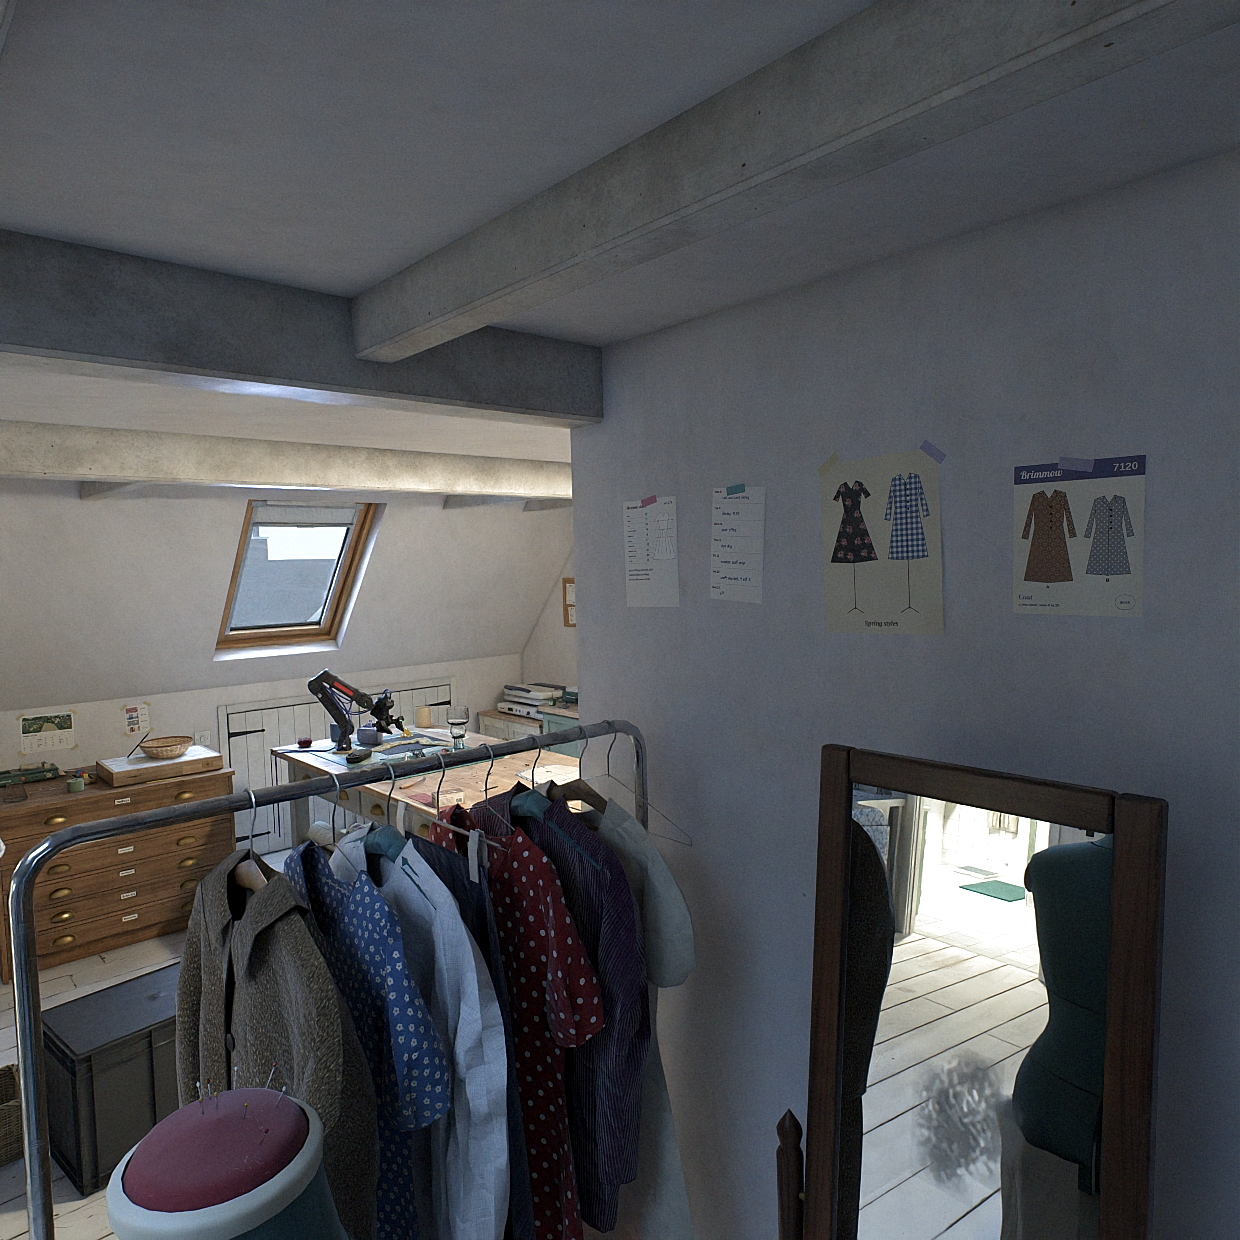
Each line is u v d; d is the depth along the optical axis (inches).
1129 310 40.72
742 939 61.44
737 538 59.30
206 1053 50.61
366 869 51.40
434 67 29.50
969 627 47.47
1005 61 23.95
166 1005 108.99
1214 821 39.51
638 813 64.64
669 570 64.42
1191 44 29.49
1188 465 39.35
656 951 54.18
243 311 50.13
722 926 62.82
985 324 45.77
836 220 43.79
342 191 38.99
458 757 53.51
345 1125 38.08
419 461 128.20
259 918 42.23
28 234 43.19
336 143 34.59
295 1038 40.25
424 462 128.76
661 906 54.32
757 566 58.15
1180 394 39.41
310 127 33.31
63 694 184.08
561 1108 51.57
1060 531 43.58
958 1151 40.43
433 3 26.18
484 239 43.12
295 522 192.19
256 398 85.55
